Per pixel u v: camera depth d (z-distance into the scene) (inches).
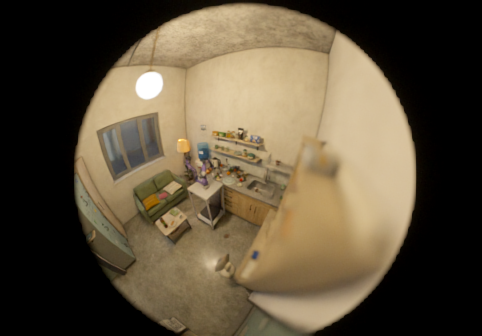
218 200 91.67
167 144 91.81
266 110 62.58
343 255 3.85
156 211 70.32
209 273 51.50
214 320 24.00
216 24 17.35
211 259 60.44
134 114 49.81
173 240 65.79
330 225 9.96
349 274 4.17
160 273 40.86
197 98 80.65
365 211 7.48
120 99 32.66
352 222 9.27
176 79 66.69
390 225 3.25
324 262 4.85
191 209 95.67
